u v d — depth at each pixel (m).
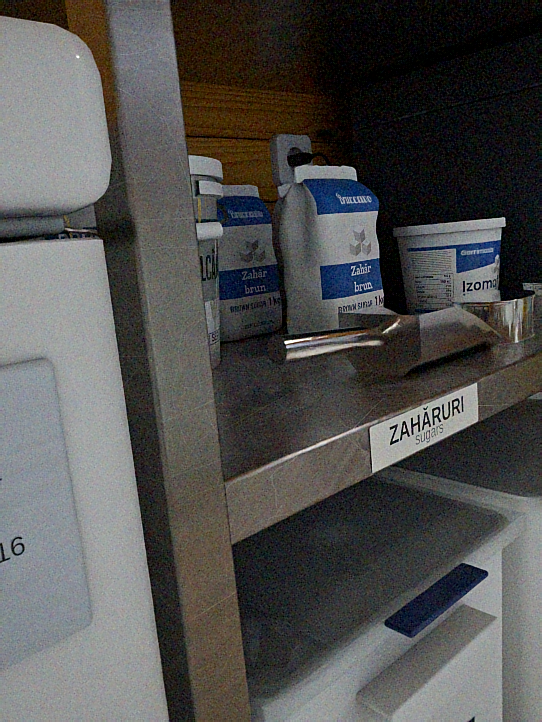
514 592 0.648
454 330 0.525
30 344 0.192
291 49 0.785
